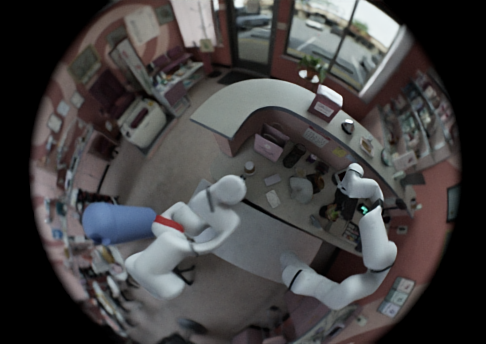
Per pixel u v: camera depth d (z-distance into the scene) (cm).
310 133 64.4
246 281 114.7
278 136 65.7
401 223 43.2
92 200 87.0
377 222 18.6
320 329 25.5
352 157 55.9
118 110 110.7
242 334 66.7
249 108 54.5
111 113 109.8
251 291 109.4
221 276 117.1
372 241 16.6
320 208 68.6
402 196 37.8
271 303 101.0
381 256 11.9
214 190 29.5
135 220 95.7
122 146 177.0
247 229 70.7
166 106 159.0
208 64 203.1
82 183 95.5
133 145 175.2
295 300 76.0
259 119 69.9
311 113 53.7
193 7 73.8
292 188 70.4
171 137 174.4
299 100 56.4
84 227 33.8
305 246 65.7
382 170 44.1
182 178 154.7
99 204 58.1
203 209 28.2
